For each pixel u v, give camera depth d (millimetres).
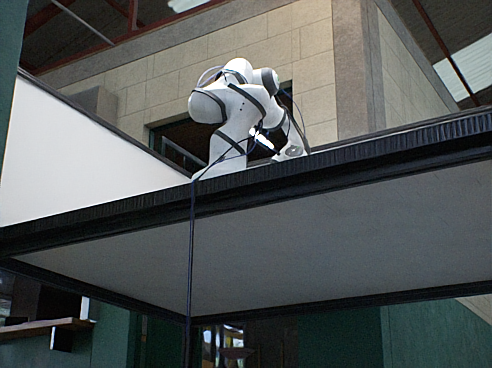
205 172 1934
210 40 4046
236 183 1779
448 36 6557
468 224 2056
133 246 2285
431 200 1882
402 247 2267
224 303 3023
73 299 5745
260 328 8159
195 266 2495
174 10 5504
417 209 1946
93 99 4169
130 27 4527
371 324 2955
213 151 2043
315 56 3593
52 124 2793
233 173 1791
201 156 6038
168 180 3430
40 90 2770
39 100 2754
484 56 6959
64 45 5578
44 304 5582
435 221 2035
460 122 1512
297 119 3521
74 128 2903
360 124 3312
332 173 1685
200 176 1907
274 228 2106
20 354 4029
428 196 1856
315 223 2061
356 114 3342
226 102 2089
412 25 6291
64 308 5759
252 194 1801
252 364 8059
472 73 7151
